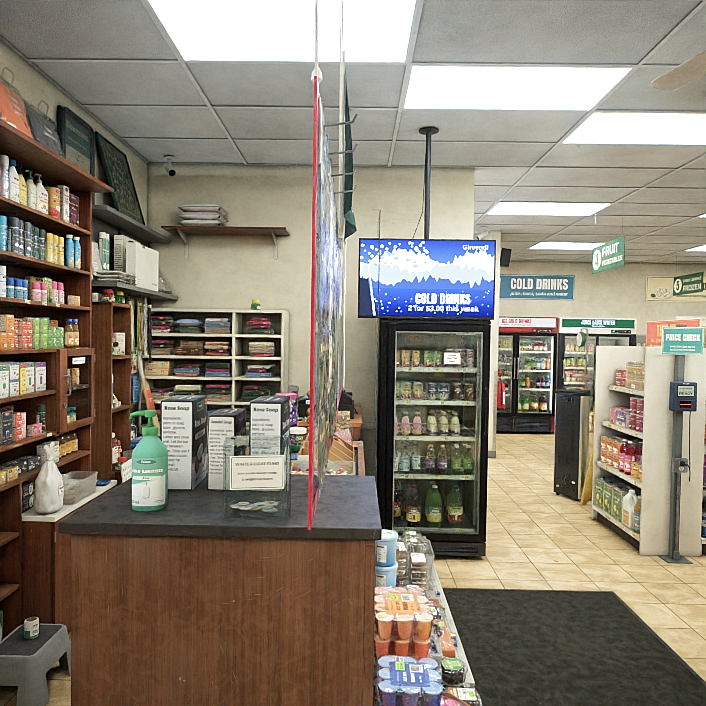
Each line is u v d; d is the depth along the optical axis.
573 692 2.599
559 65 3.087
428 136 4.059
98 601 1.014
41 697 2.438
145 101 3.663
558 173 5.090
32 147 2.640
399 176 4.948
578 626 3.204
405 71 3.182
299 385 5.011
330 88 3.428
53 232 3.393
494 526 4.930
